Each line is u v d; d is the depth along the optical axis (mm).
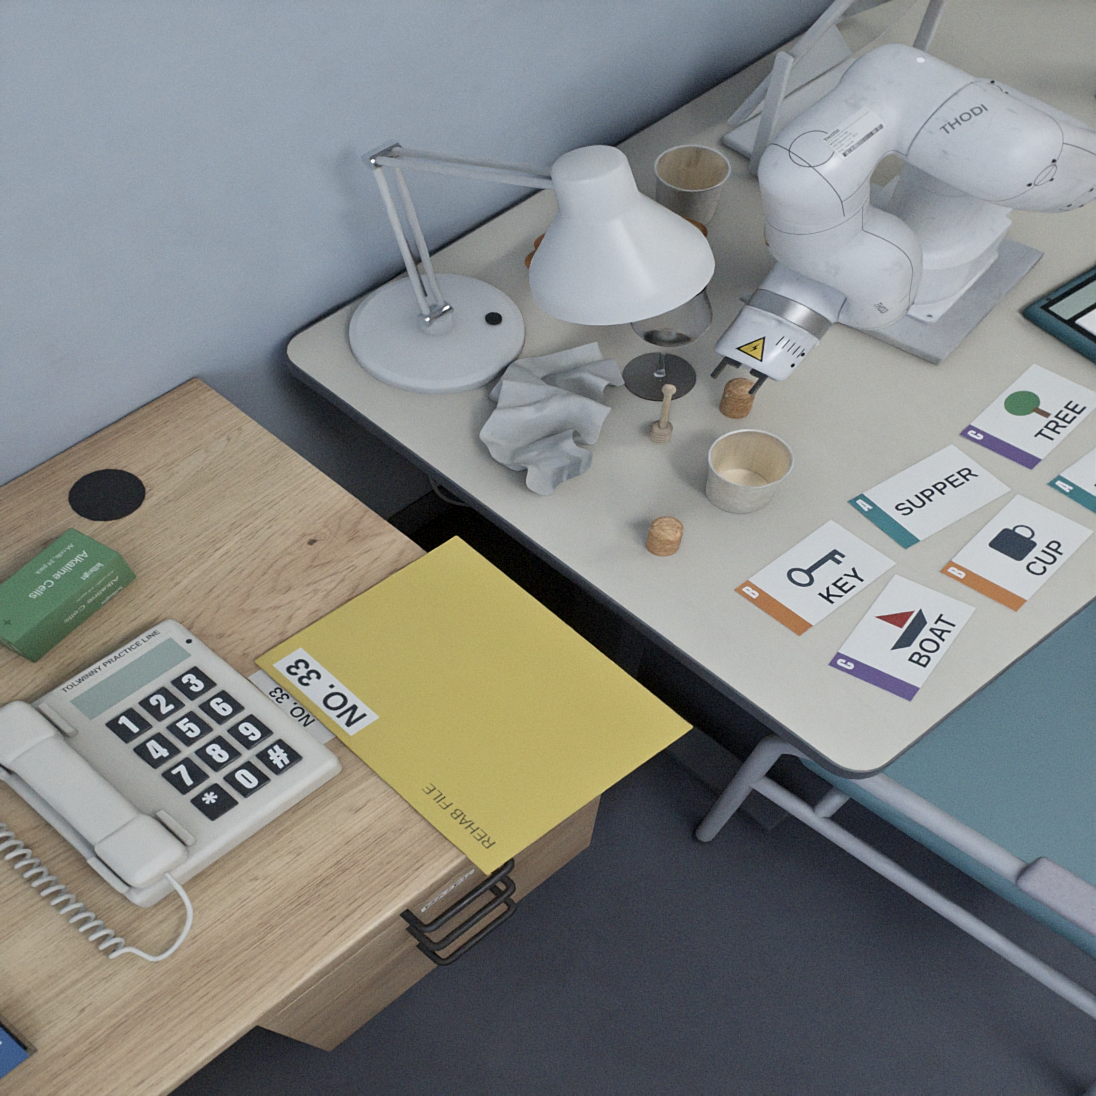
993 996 1869
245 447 1425
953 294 1495
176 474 1409
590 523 1384
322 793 1248
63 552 1296
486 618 1326
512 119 1488
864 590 1350
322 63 1231
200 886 1209
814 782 2005
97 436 1430
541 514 1389
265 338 1503
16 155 1090
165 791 1209
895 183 1484
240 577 1353
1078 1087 1819
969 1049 1838
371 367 1457
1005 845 1504
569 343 1491
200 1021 1157
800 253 1217
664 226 1071
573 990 1866
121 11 1050
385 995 1721
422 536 2195
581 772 1253
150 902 1182
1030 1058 1834
